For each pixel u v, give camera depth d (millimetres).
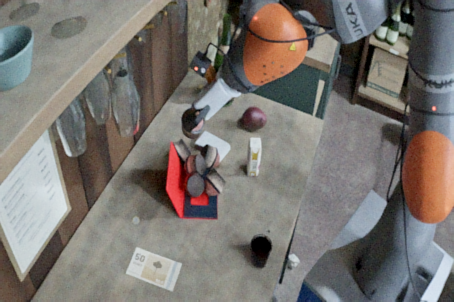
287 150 1405
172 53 1495
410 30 2838
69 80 519
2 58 533
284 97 1994
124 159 1352
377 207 1294
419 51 727
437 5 622
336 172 2688
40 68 535
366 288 1076
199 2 1654
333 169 2705
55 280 1036
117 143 1279
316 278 1120
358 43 3225
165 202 1236
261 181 1308
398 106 3009
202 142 1378
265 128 1472
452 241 2327
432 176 782
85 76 552
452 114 744
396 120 3088
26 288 968
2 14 651
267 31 797
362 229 1235
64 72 529
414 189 822
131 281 1057
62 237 1094
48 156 940
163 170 1319
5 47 532
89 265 1077
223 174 1320
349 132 2960
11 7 668
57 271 1055
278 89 1985
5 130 451
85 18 629
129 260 1098
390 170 2725
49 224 1005
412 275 995
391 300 1036
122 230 1161
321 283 1109
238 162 1358
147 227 1173
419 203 819
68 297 1008
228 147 1379
